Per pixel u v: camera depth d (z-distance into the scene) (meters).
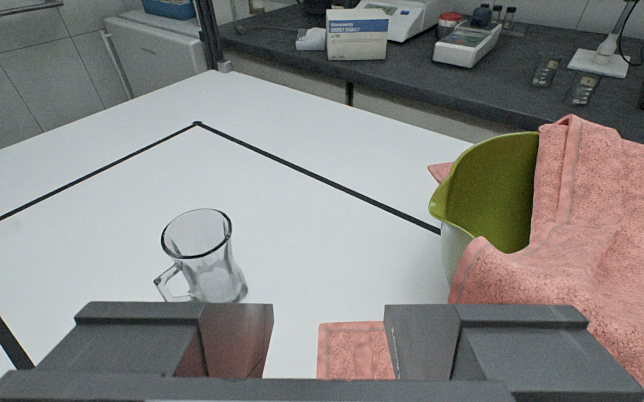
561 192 0.338
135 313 0.068
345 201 0.508
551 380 0.056
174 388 0.050
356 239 0.450
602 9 0.945
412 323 0.104
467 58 0.759
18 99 1.235
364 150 0.612
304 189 0.530
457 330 0.068
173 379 0.052
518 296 0.213
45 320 0.367
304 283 0.399
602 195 0.319
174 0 1.223
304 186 0.536
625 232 0.302
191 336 0.065
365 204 0.503
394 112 0.797
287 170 0.569
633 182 0.318
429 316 0.087
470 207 0.393
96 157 0.604
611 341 0.190
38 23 1.196
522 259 0.261
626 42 0.907
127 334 0.065
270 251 0.436
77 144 0.638
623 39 0.927
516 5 1.056
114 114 0.728
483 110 0.652
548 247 0.282
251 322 0.113
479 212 0.404
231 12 1.165
